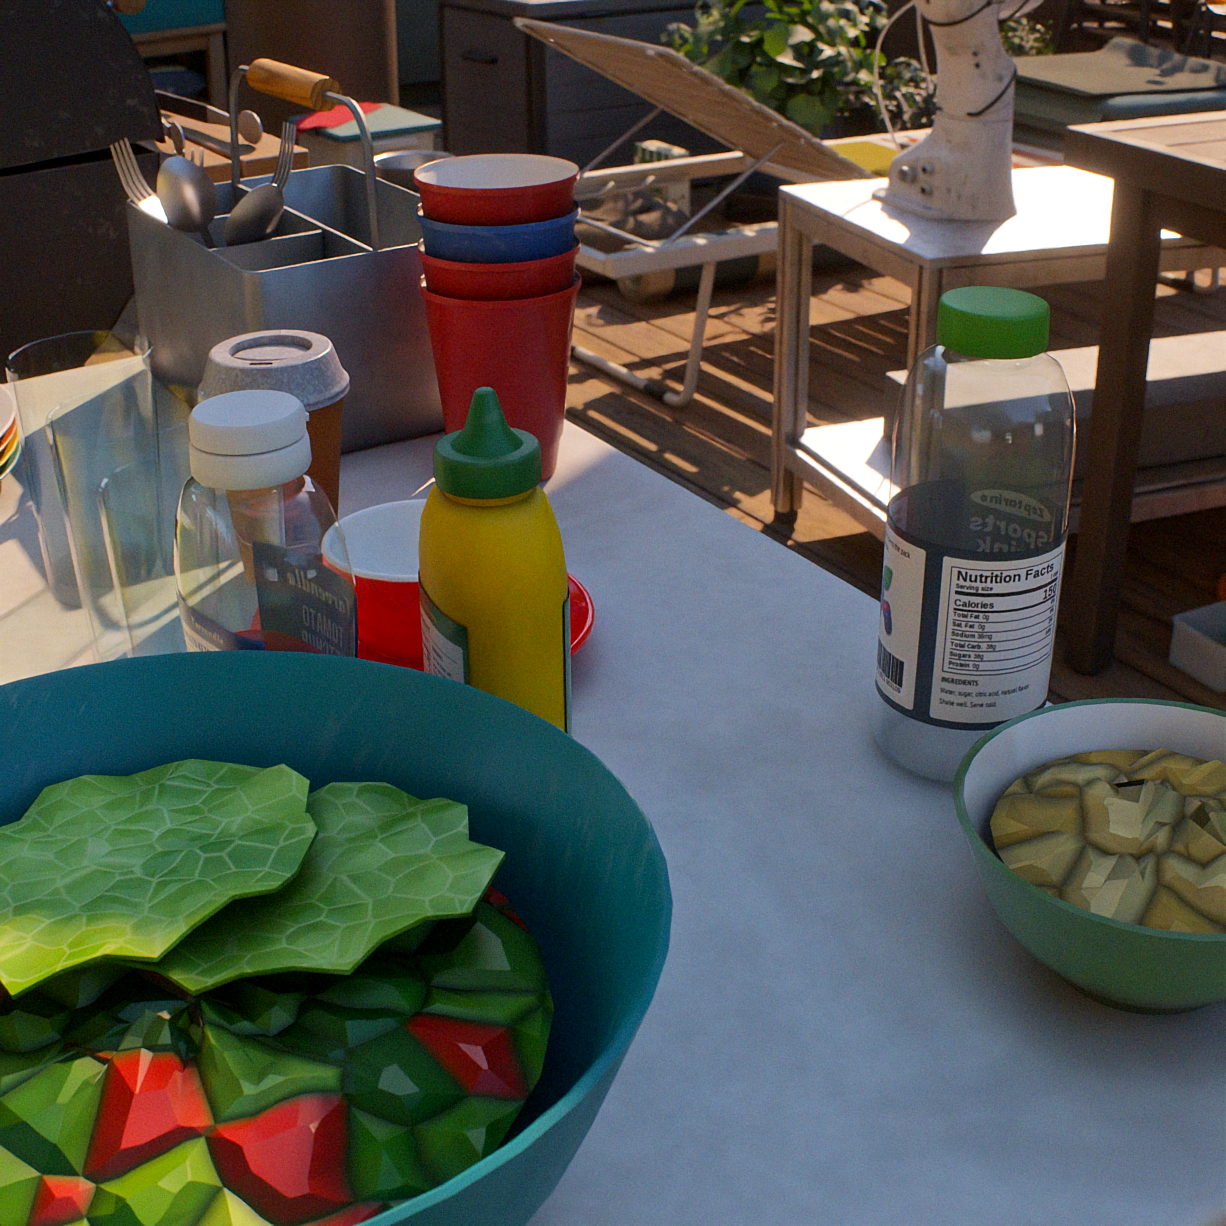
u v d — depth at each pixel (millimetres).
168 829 529
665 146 4363
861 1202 507
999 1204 503
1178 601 2519
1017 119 3784
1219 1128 527
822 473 2611
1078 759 633
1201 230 1953
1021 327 638
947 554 668
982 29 2259
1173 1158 516
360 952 468
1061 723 645
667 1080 559
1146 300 2079
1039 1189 508
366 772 580
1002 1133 531
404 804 555
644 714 774
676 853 677
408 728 572
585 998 500
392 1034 458
